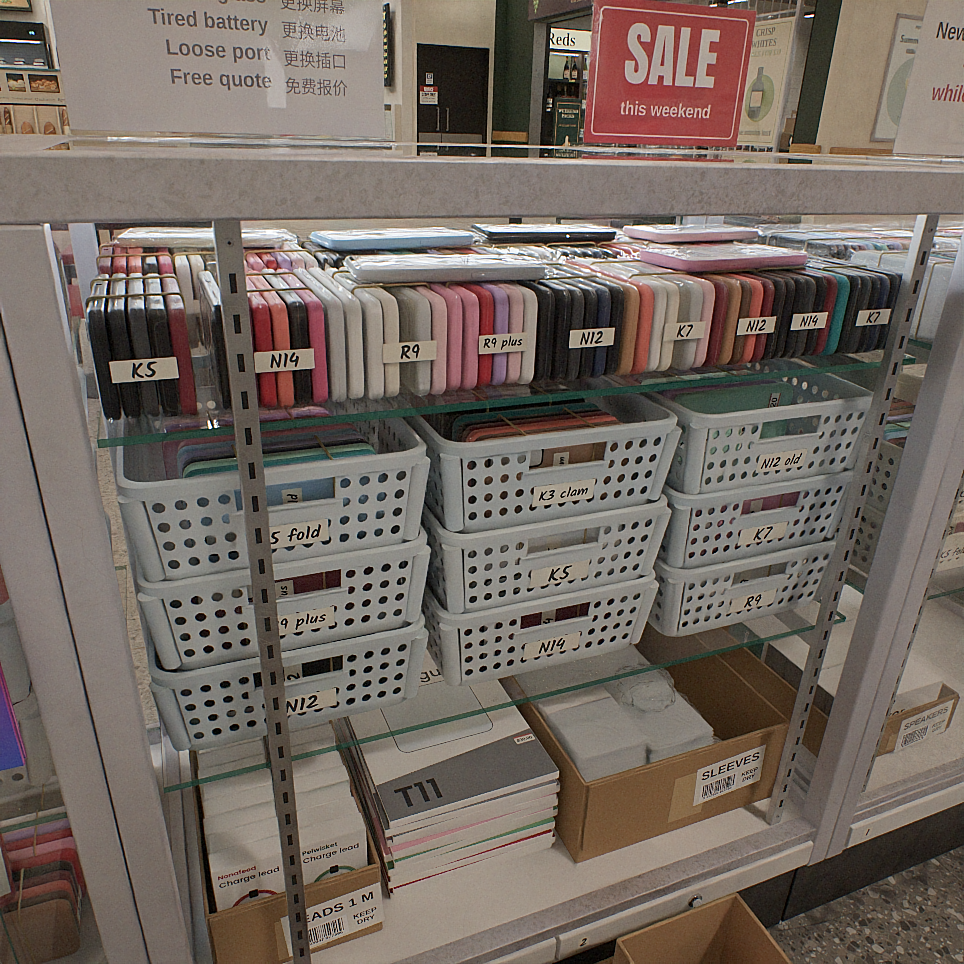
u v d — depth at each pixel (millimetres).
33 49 9735
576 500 716
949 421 743
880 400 736
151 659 624
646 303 625
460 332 578
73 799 548
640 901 879
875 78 6067
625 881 890
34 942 760
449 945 813
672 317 642
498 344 591
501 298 582
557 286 610
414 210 473
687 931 821
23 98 8082
